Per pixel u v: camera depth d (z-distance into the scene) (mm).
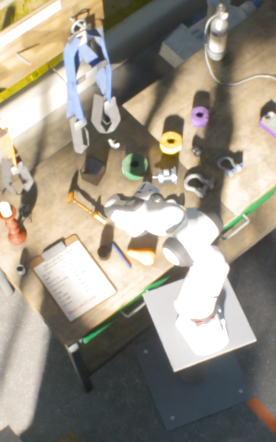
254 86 3544
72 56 2762
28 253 3233
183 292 2733
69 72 2848
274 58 3606
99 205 3315
